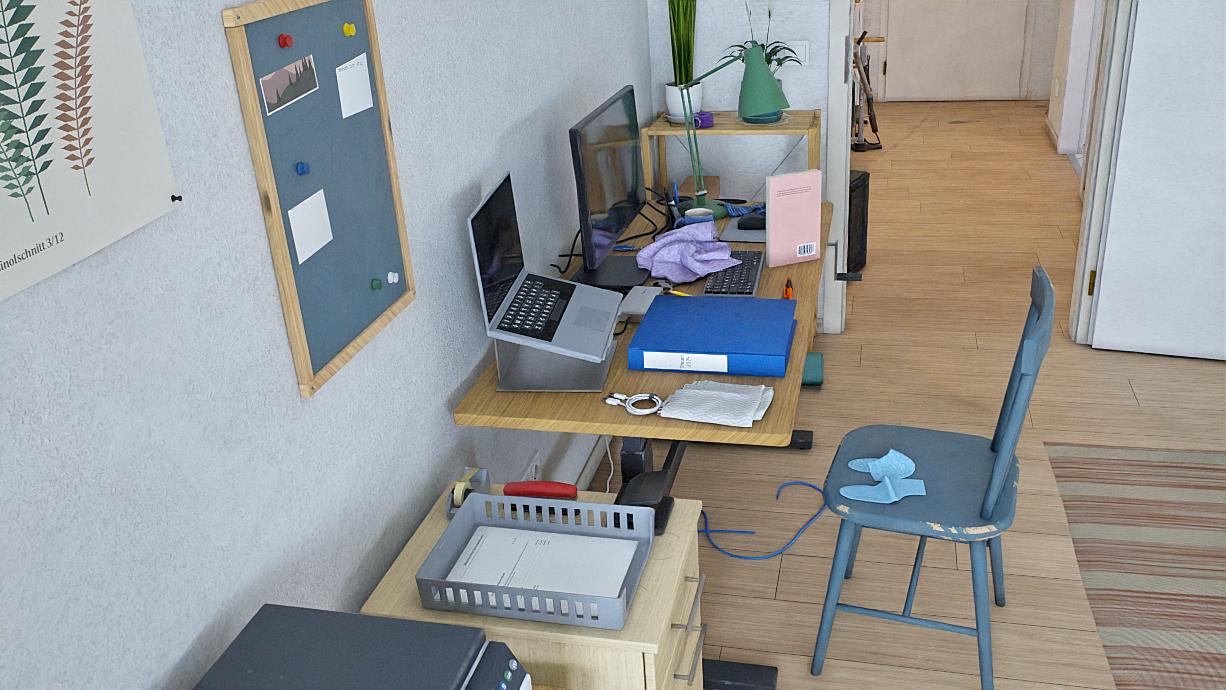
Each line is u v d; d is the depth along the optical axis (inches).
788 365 85.09
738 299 93.11
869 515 85.44
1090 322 149.34
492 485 81.81
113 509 47.85
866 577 106.41
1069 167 231.12
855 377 146.46
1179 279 141.66
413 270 77.34
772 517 116.99
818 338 158.82
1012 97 291.52
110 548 47.77
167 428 51.26
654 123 145.40
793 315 89.19
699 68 148.89
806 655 96.68
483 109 89.28
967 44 288.65
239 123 55.86
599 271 105.59
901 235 198.00
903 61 294.37
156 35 49.28
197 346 53.24
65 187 44.07
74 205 44.62
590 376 85.05
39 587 43.79
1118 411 133.46
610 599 64.40
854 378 146.20
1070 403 136.08
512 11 95.04
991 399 138.35
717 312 90.77
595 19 121.55
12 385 41.96
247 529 58.20
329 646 52.07
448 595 69.20
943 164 239.33
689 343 85.36
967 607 101.32
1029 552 108.46
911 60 293.76
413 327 77.76
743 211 120.96
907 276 179.20
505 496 75.54
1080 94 234.92
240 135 56.00
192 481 53.32
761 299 92.79
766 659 96.53
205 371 53.96
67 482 45.05
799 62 137.89
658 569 70.86
